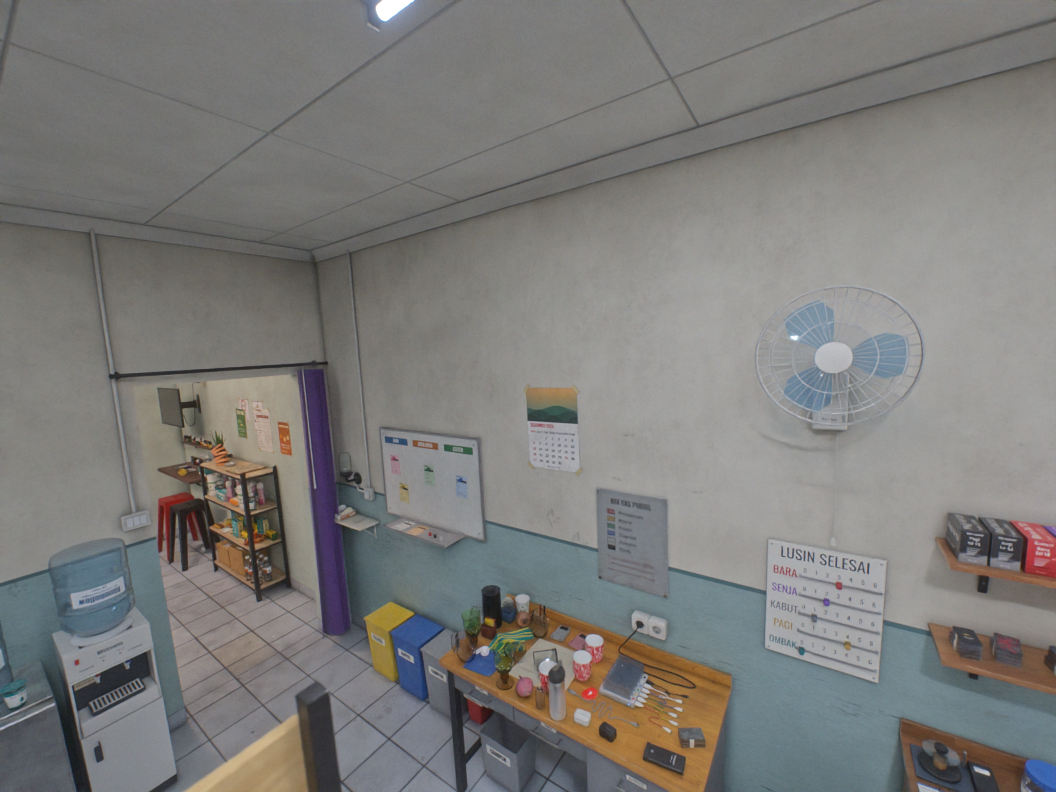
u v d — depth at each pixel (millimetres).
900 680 1440
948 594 1342
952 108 1208
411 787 2136
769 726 1707
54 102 1198
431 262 2491
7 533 1972
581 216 1917
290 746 519
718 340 1652
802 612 1575
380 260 2753
